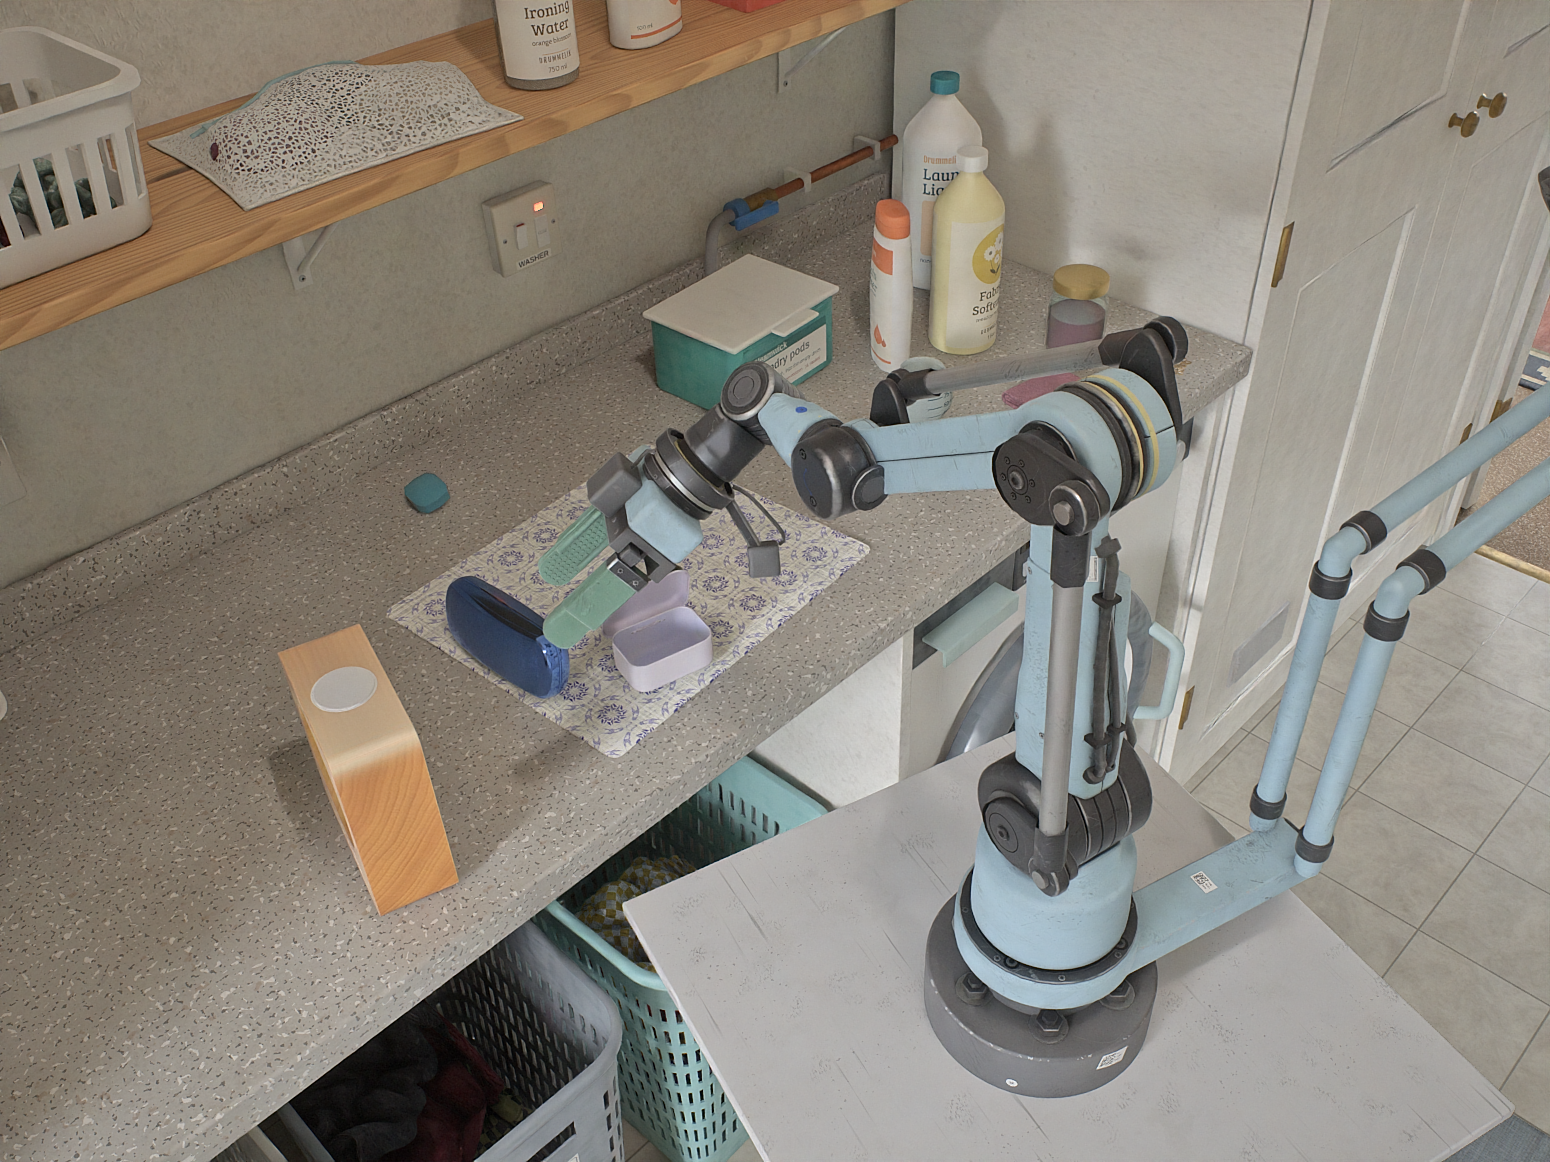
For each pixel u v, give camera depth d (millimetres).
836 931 1042
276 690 1308
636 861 1838
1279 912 1042
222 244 1073
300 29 1324
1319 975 999
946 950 972
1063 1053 908
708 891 1075
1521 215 2305
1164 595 2007
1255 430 1846
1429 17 1693
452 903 1111
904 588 1393
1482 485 2913
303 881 1133
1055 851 777
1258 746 2435
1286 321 1760
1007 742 1186
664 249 1793
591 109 1273
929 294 1862
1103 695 764
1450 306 2259
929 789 1148
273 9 1297
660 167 1727
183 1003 1047
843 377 1706
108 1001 1051
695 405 1668
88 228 1038
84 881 1140
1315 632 870
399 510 1523
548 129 1248
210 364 1405
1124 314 1803
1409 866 2225
